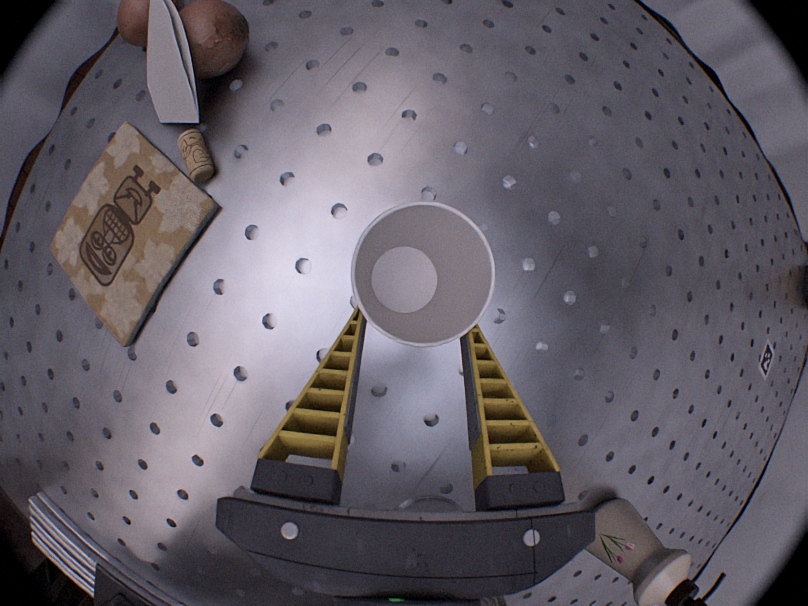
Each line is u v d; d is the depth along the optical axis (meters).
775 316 0.317
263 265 0.240
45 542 0.188
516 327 0.263
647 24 0.269
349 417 0.131
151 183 0.213
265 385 0.244
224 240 0.236
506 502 0.101
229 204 0.234
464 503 0.267
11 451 0.207
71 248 0.205
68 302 0.218
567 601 0.295
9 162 0.175
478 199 0.255
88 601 0.790
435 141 0.249
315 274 0.245
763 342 0.314
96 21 0.166
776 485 0.304
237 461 0.244
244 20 0.183
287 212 0.240
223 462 0.243
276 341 0.244
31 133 0.179
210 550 0.246
